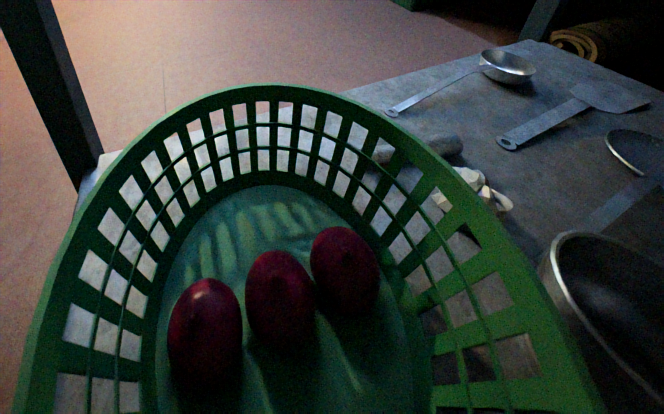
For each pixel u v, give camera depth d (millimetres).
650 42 781
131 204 299
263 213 286
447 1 1190
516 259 160
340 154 285
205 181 322
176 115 270
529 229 268
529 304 147
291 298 195
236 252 256
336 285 207
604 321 193
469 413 149
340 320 213
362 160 270
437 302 194
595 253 193
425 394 175
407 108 418
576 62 508
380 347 199
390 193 305
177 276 240
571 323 160
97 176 329
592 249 193
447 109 414
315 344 202
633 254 182
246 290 211
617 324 188
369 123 266
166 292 230
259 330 191
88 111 339
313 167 301
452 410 176
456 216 198
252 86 303
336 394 181
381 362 193
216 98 293
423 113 408
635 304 184
